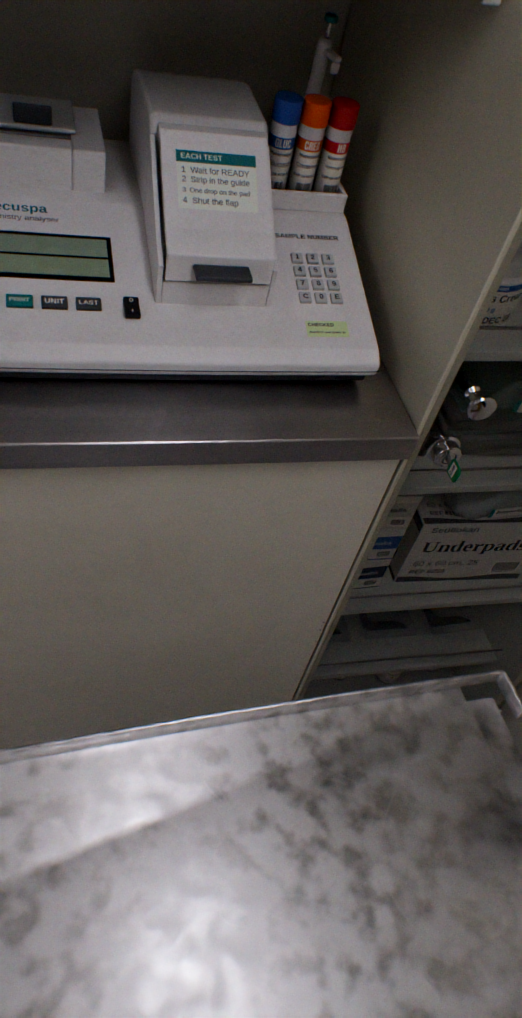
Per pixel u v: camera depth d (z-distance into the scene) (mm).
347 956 540
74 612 1005
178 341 808
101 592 983
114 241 847
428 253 831
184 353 807
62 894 535
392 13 899
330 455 845
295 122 865
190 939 530
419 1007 528
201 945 529
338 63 884
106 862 553
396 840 598
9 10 953
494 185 711
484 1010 535
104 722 1260
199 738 625
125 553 931
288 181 928
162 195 791
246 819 589
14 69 999
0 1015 488
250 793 602
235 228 803
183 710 1287
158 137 811
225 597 1051
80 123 885
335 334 859
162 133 791
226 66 1043
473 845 606
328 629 1176
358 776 627
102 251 834
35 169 848
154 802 586
